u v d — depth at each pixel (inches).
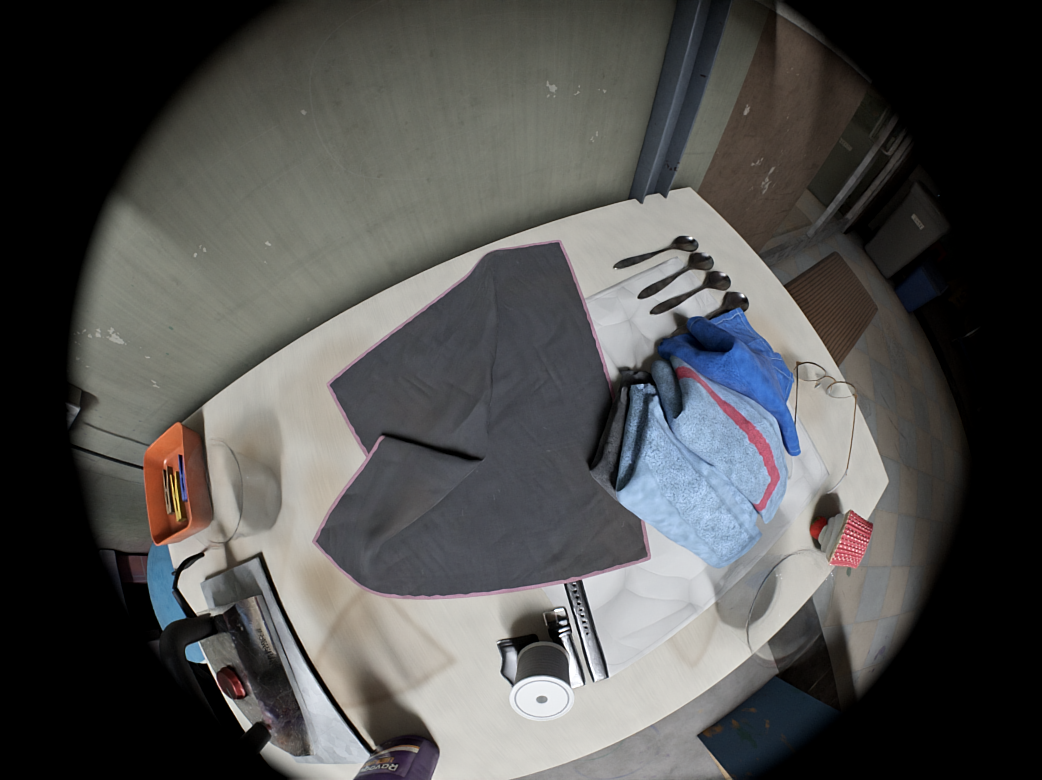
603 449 11.13
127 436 9.64
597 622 9.50
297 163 7.42
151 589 12.80
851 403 12.14
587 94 9.91
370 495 11.18
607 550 10.44
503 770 6.77
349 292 14.07
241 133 5.22
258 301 11.03
